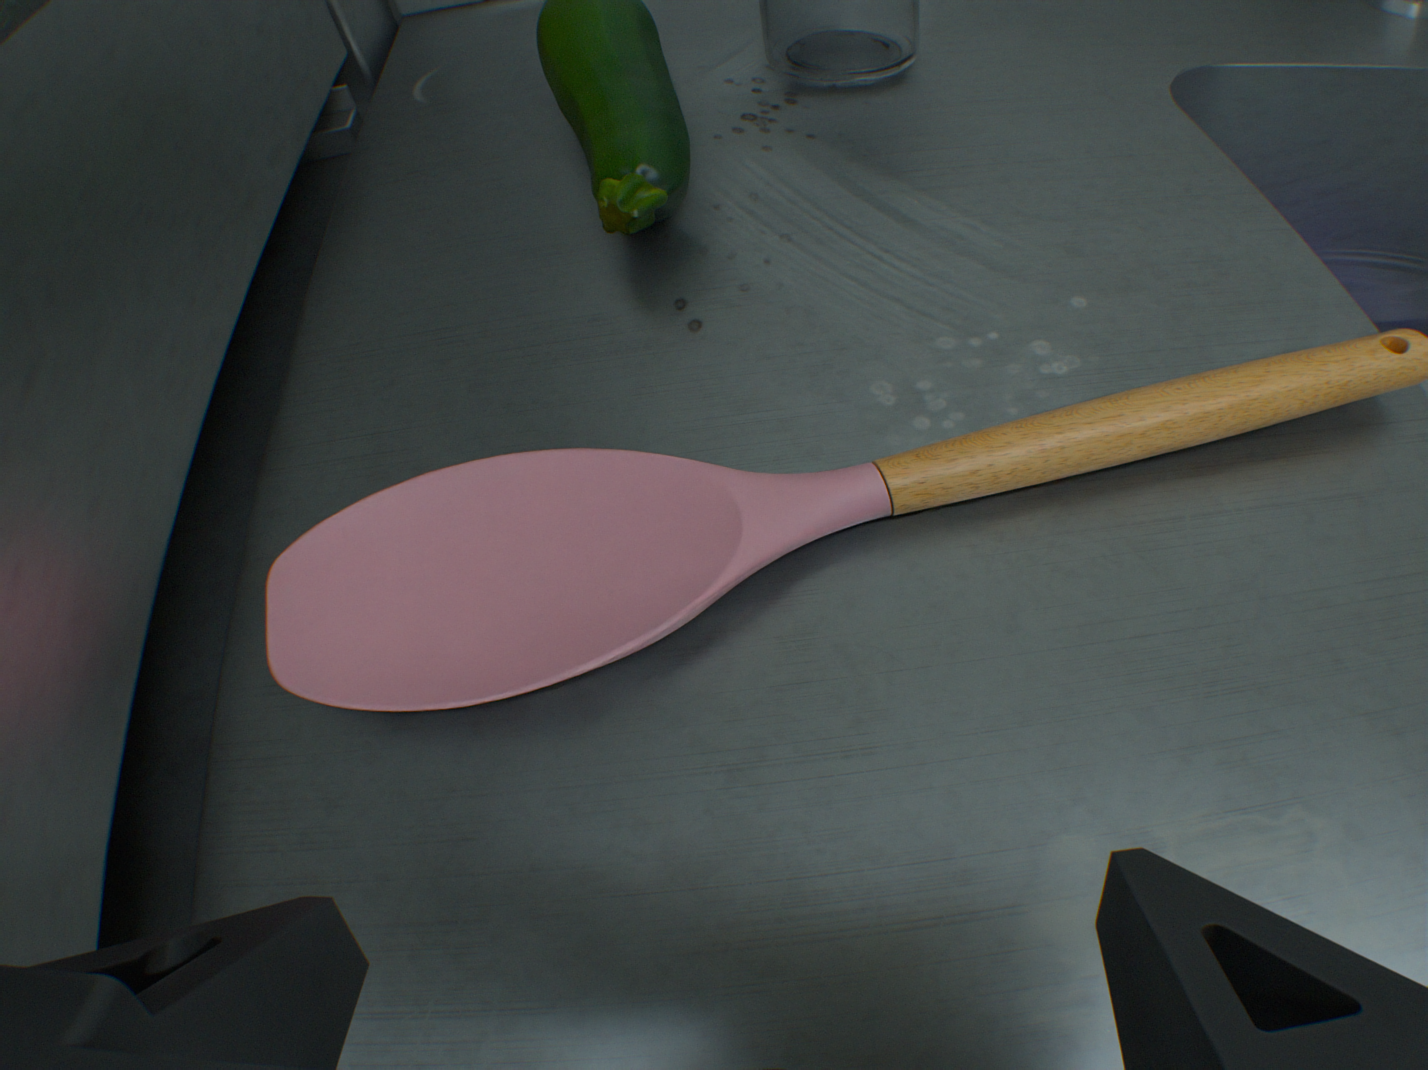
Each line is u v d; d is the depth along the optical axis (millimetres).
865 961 191
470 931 203
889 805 211
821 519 242
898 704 225
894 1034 180
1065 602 236
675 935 198
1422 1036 77
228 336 305
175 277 274
